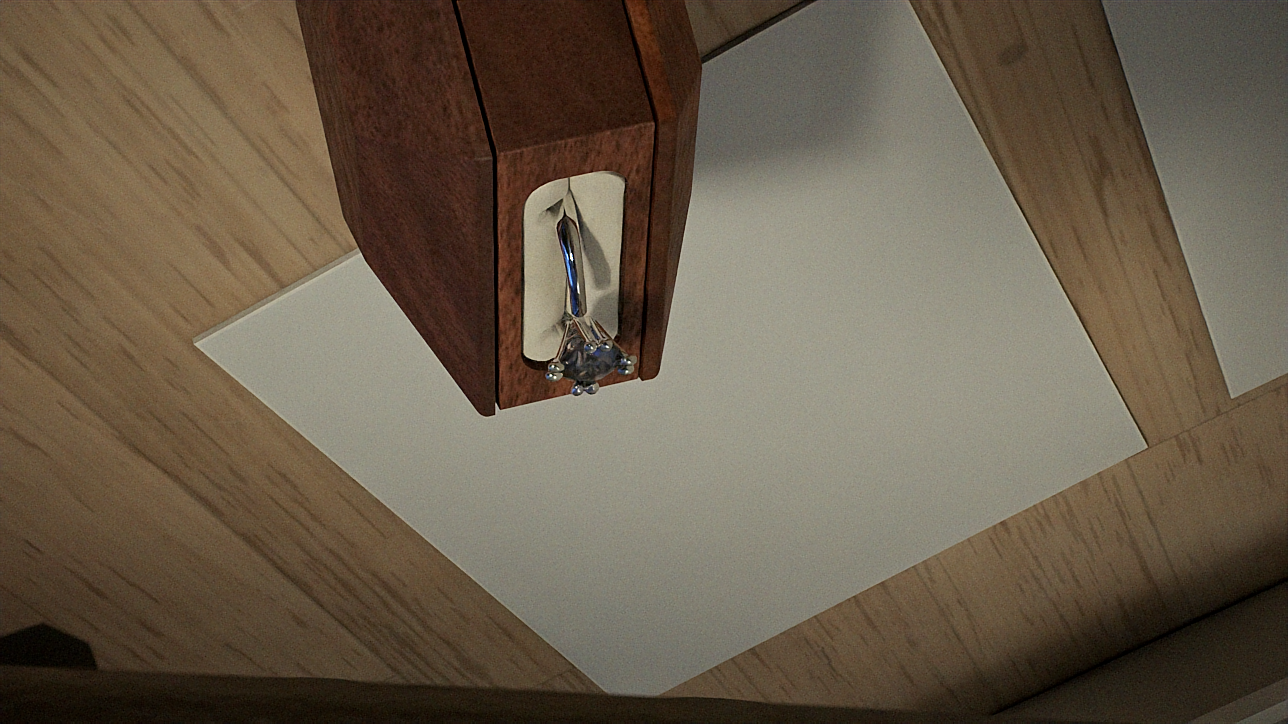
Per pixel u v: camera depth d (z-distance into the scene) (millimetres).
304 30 257
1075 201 371
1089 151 362
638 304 246
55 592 368
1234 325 411
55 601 370
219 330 331
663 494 397
